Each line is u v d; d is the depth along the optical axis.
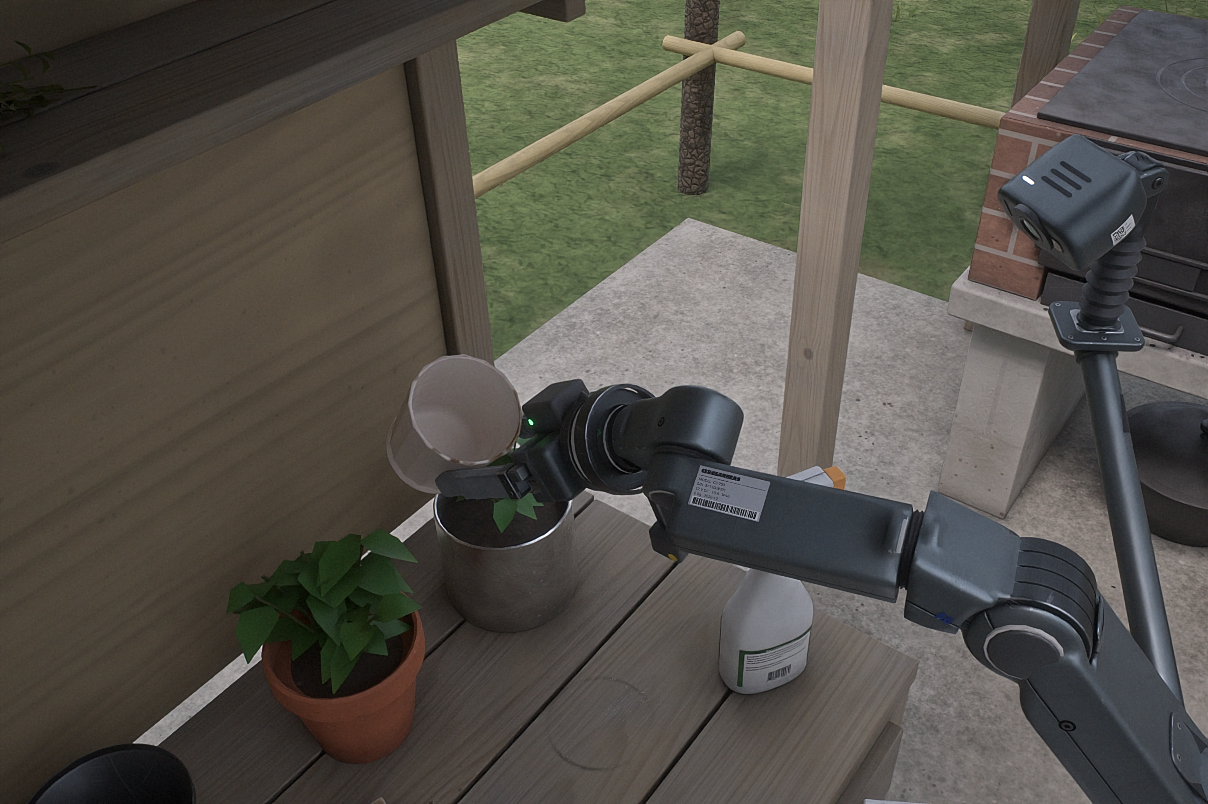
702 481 0.592
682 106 3.360
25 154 0.545
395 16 0.688
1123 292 0.830
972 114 2.740
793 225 3.336
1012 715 1.940
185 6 0.716
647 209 3.446
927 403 2.638
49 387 0.761
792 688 0.972
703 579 1.077
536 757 0.925
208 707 0.976
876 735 0.948
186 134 0.575
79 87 0.603
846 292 1.821
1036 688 0.546
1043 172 0.778
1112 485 0.820
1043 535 2.282
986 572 0.542
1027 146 1.833
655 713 0.956
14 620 0.806
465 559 0.979
